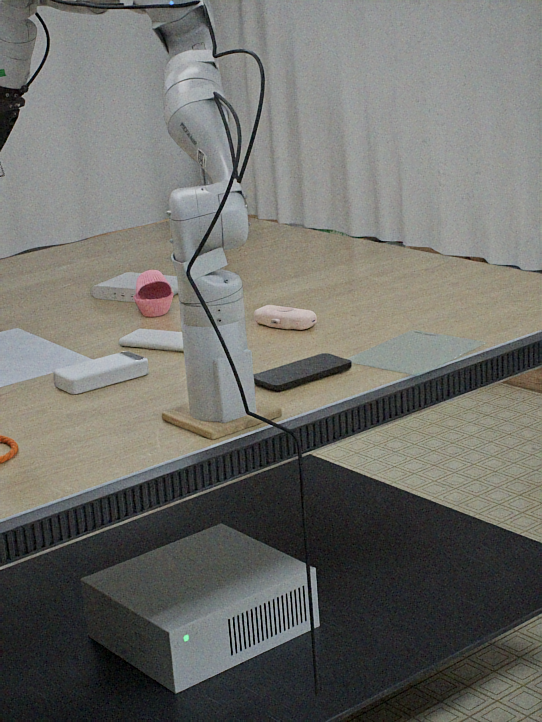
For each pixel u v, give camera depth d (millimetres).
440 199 2836
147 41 3271
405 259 2851
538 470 3776
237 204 1901
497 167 2698
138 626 2424
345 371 2192
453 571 2737
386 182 2976
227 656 2436
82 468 1881
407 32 2816
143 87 3286
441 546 2847
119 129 3274
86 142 3224
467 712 2680
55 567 2885
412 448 3994
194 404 1991
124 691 2399
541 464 3814
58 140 3166
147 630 2401
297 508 3080
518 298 2515
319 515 3036
